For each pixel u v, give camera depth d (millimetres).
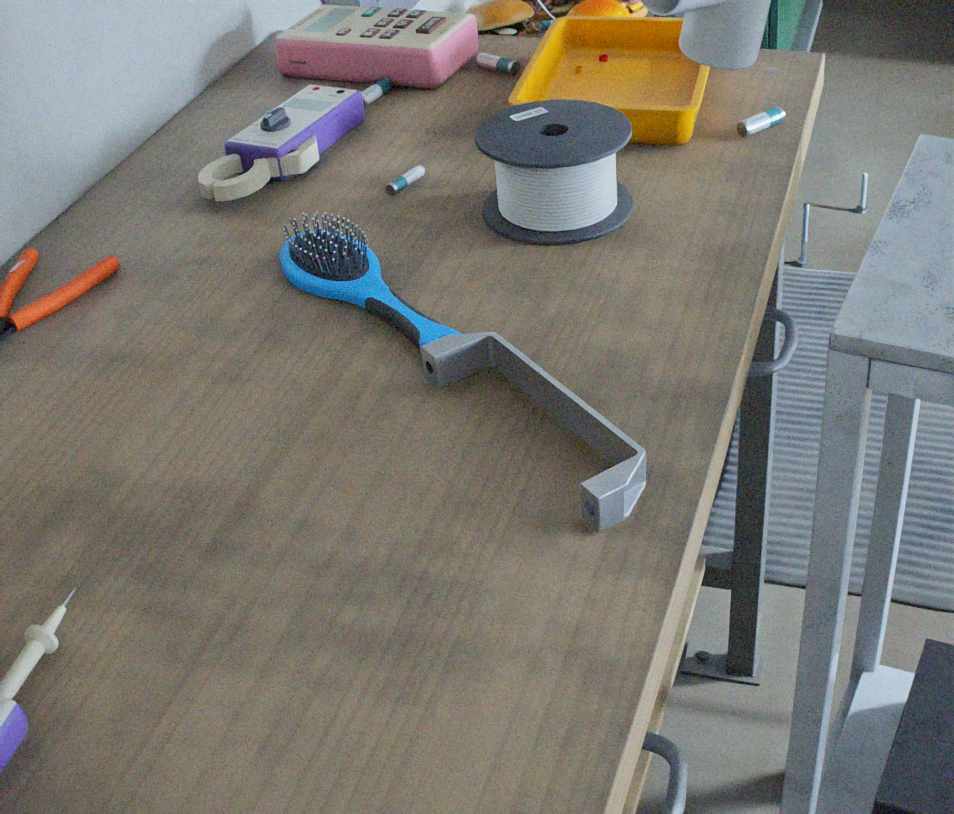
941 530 1942
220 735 648
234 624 712
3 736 631
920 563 1890
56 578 754
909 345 853
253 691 671
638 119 1130
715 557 1669
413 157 1168
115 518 794
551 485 785
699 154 1126
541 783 608
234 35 1401
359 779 619
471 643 686
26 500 816
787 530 1977
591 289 960
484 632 692
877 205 2781
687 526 744
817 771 1142
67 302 1007
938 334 860
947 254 942
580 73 1284
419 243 1038
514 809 598
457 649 683
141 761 638
